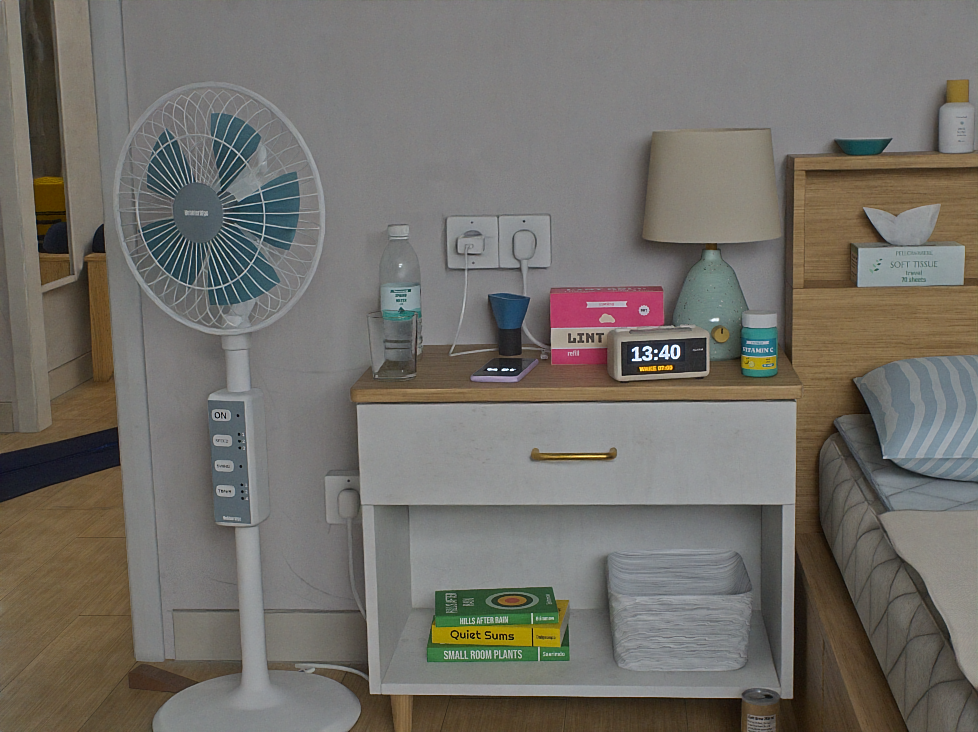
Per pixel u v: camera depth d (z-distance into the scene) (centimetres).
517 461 220.0
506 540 259.6
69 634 286.0
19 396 456.4
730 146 224.4
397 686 230.0
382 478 222.3
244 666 241.6
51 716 248.5
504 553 260.0
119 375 262.4
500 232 249.4
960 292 235.8
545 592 247.1
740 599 228.4
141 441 263.9
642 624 230.2
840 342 238.9
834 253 246.2
